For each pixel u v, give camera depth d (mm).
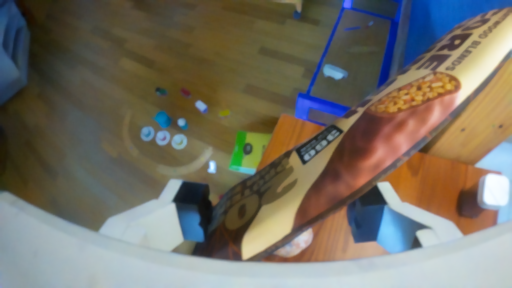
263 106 1506
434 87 93
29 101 1411
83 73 1604
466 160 451
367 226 86
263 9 2000
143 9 2020
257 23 1909
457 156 450
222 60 1702
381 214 86
